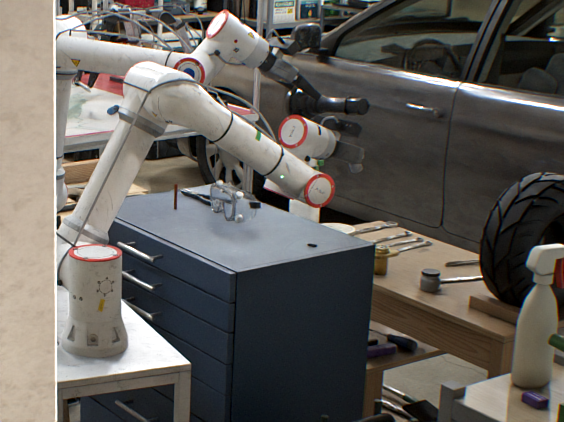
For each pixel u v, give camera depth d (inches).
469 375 182.19
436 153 211.83
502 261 117.98
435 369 184.27
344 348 122.92
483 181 203.82
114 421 135.61
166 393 125.26
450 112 208.24
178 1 348.33
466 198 207.91
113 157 106.91
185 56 113.95
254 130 105.75
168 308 122.45
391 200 223.92
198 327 118.32
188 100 102.19
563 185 117.68
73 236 107.04
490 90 201.84
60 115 125.04
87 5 328.18
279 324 117.31
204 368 118.52
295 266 116.38
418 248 142.67
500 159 200.09
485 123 202.00
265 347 117.14
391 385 178.50
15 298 27.47
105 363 102.32
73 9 311.44
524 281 117.69
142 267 125.53
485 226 119.54
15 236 27.04
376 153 224.64
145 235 124.09
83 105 220.84
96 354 103.54
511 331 117.46
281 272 115.64
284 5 362.22
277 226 127.04
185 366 102.38
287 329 118.04
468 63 207.67
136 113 106.04
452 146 208.61
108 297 102.98
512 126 197.40
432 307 123.84
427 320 125.05
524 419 90.53
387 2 225.70
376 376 134.78
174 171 301.54
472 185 206.08
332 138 115.01
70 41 116.72
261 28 210.56
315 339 120.41
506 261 117.30
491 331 117.58
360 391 125.87
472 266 136.41
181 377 102.56
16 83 26.04
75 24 123.20
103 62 115.68
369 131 225.34
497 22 204.46
